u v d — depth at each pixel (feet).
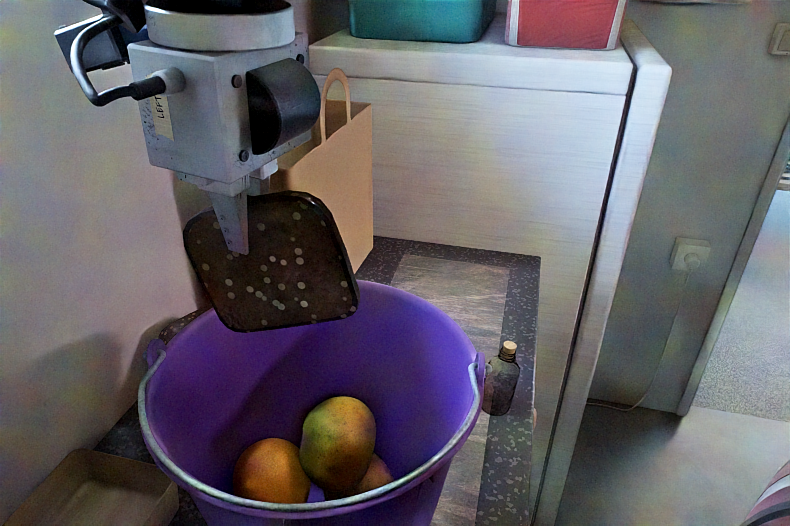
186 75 0.834
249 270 1.144
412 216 3.588
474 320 2.825
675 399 6.192
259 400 1.841
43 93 1.723
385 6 3.254
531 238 3.458
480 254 3.403
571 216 3.322
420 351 1.728
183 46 0.830
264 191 1.097
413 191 3.496
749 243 5.086
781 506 0.792
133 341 2.308
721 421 6.179
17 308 1.736
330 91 3.302
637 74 2.888
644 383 6.187
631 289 5.652
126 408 2.323
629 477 5.545
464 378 1.487
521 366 2.539
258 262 1.130
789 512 0.769
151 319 2.407
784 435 6.013
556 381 3.969
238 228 1.066
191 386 1.576
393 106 3.253
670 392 6.161
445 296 3.007
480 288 3.075
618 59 2.913
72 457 1.918
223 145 0.869
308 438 1.569
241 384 1.772
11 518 1.704
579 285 3.540
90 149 1.940
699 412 6.292
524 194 3.325
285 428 1.943
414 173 3.433
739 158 4.782
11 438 1.780
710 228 5.144
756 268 8.955
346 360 1.890
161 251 2.411
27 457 1.853
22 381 1.792
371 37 3.370
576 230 3.358
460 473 2.036
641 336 5.897
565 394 4.038
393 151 3.394
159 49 0.836
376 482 1.699
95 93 0.730
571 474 5.572
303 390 1.920
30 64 1.665
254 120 0.902
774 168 4.717
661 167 4.979
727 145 4.754
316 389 1.931
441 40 3.278
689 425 6.127
